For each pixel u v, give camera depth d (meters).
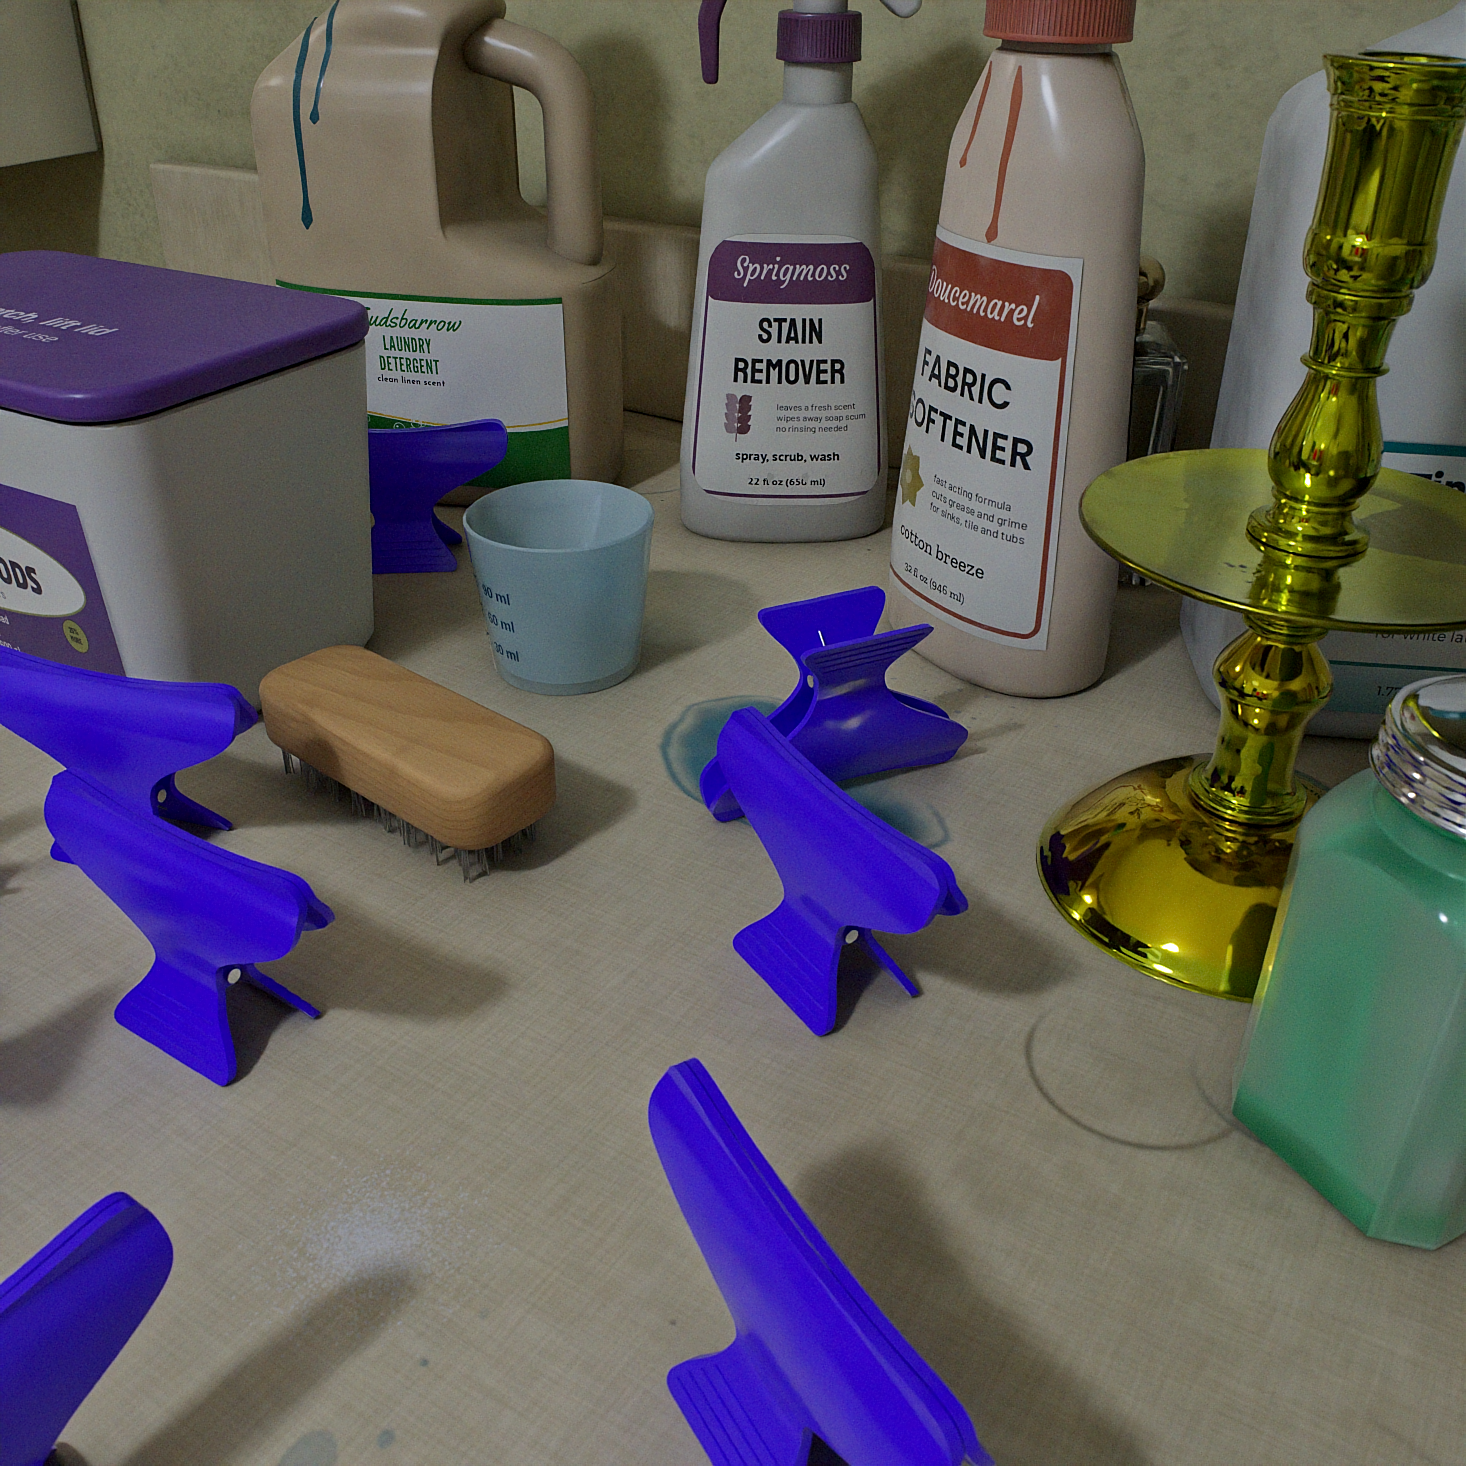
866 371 0.590
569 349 0.615
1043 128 0.424
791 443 0.598
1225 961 0.368
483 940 0.386
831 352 0.582
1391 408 0.420
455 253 0.592
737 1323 0.254
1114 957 0.382
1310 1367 0.274
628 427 0.755
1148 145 0.591
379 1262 0.294
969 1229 0.304
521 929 0.390
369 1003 0.364
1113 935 0.383
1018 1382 0.272
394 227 0.591
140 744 0.392
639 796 0.448
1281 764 0.382
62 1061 0.343
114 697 0.391
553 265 0.604
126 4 0.871
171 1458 0.256
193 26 0.849
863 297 0.575
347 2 0.567
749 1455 0.250
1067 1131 0.328
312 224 0.602
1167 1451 0.259
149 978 0.351
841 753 0.437
